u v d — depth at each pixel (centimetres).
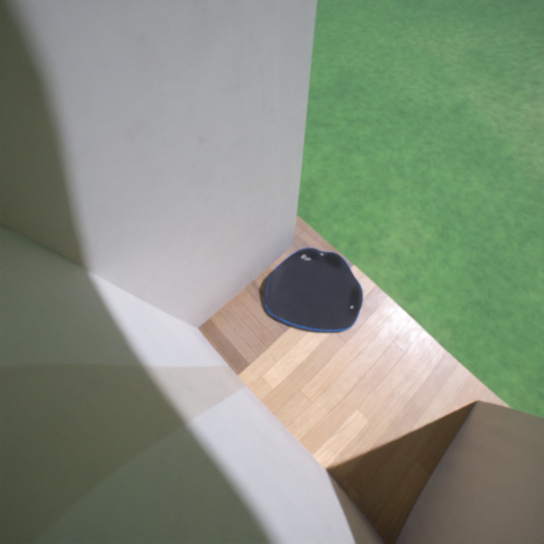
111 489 18.2
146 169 43.4
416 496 90.9
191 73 36.1
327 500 63.6
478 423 94.6
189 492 24.6
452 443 97.0
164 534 19.3
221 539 23.7
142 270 62.5
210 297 108.1
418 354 114.2
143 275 64.2
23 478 14.8
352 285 124.4
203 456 32.6
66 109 27.7
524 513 68.4
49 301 28.8
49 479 15.6
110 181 39.5
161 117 38.2
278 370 114.7
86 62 26.1
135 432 25.0
